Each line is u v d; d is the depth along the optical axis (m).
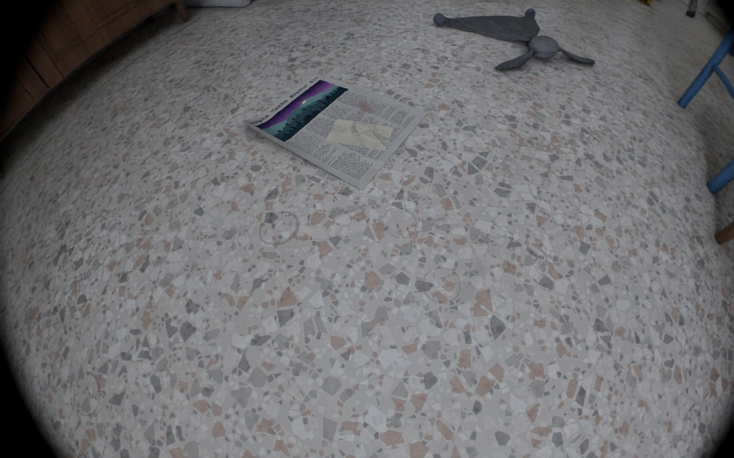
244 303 0.323
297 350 0.297
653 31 0.922
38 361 0.255
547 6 0.878
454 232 0.372
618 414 0.247
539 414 0.258
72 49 0.505
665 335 0.288
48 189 0.430
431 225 0.378
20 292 0.308
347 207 0.393
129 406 0.249
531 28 0.710
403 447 0.247
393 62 0.594
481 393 0.273
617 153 0.458
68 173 0.450
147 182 0.425
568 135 0.477
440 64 0.591
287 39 0.673
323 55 0.616
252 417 0.259
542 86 0.560
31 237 0.367
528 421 0.255
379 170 0.428
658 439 0.223
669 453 0.210
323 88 0.541
